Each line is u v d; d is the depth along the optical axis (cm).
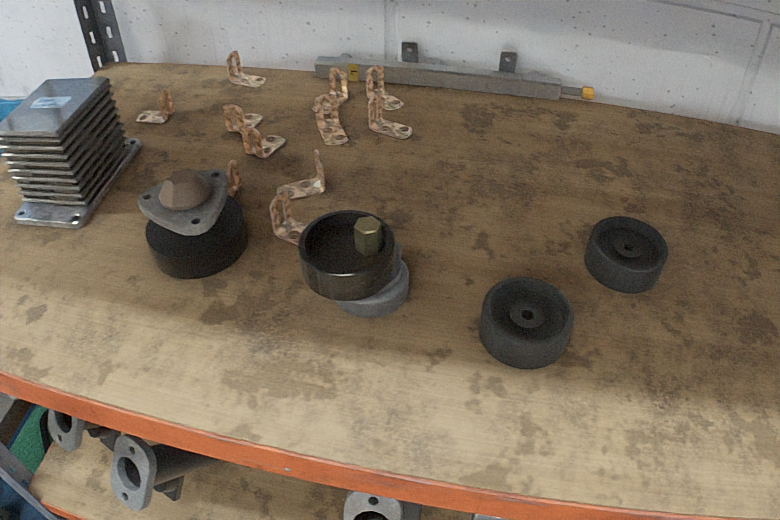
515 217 51.2
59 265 47.1
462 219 51.0
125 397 37.8
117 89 70.2
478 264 47.0
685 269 46.4
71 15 76.3
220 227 46.5
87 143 50.3
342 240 42.8
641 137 61.0
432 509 69.6
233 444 36.1
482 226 50.3
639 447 34.9
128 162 57.7
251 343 41.3
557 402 37.6
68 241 49.3
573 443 35.4
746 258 47.3
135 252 48.2
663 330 41.8
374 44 71.3
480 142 59.8
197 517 68.3
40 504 68.3
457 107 65.0
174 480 60.1
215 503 69.8
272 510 69.4
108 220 51.4
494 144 59.5
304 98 66.7
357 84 69.1
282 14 70.9
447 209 52.0
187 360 40.2
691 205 52.5
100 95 51.4
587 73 67.7
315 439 35.9
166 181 43.5
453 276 46.1
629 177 55.6
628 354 40.3
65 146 47.0
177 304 44.0
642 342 41.0
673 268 46.5
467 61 70.3
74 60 81.9
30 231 50.4
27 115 47.9
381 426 36.6
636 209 52.0
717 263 46.9
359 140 60.1
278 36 73.1
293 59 75.1
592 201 52.8
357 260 41.3
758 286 44.8
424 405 37.7
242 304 44.0
